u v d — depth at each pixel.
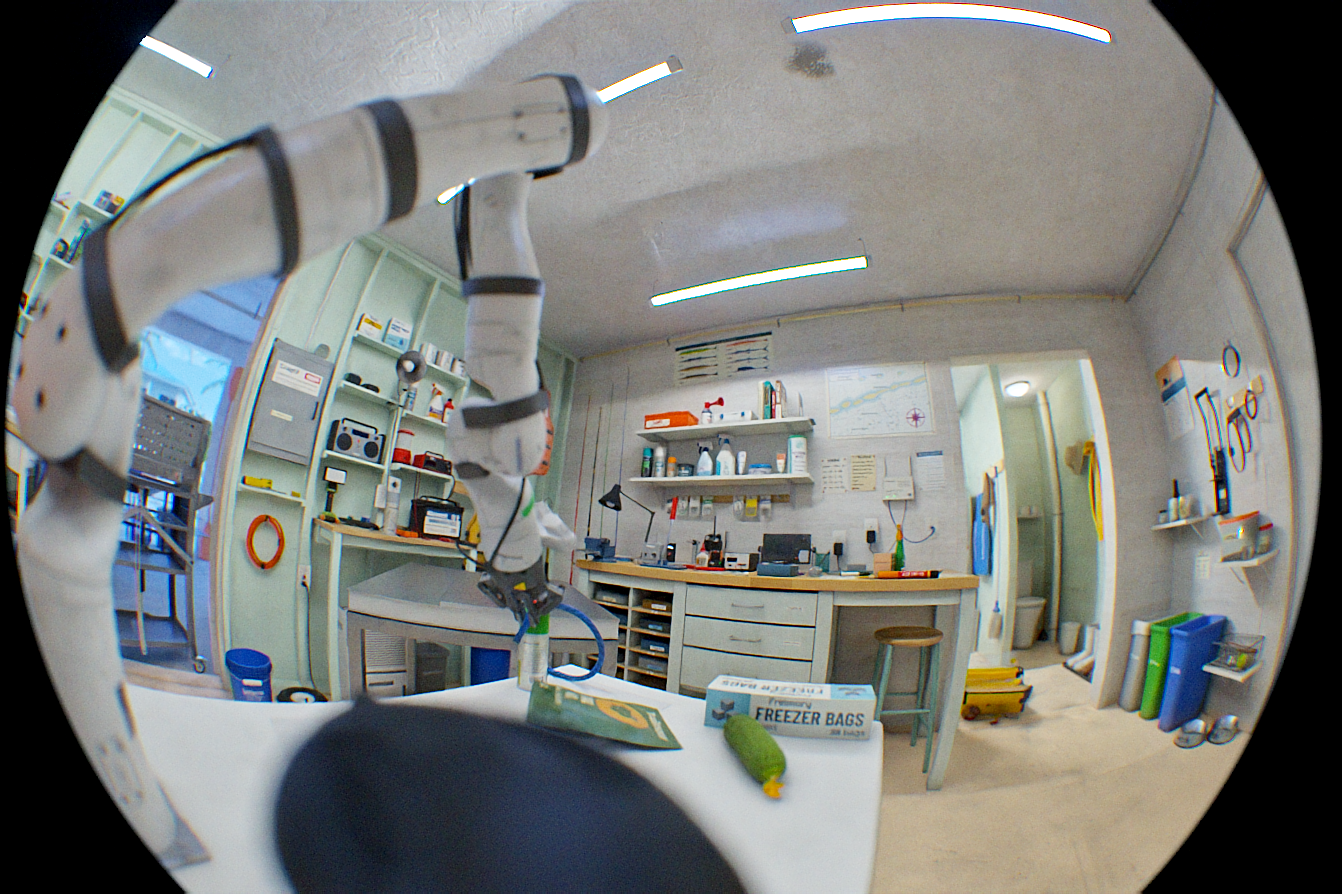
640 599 1.868
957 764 1.032
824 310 2.333
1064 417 2.439
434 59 0.813
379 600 0.801
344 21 0.497
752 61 0.902
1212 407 0.549
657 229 1.811
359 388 1.616
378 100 0.142
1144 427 1.123
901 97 0.892
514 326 0.329
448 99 0.174
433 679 1.624
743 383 2.484
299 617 1.238
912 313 2.043
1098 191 0.805
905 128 1.018
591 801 0.056
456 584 1.236
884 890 0.469
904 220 1.488
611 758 0.082
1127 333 1.239
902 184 1.290
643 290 2.336
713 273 2.125
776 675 1.380
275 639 1.140
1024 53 0.469
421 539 1.665
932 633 1.303
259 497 1.207
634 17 0.764
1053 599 2.333
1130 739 0.489
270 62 0.474
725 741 0.439
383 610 0.800
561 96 0.237
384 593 0.838
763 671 1.409
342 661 1.243
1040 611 2.285
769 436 2.316
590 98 0.260
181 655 0.719
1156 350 1.021
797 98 1.021
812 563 1.826
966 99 0.785
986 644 2.357
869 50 0.751
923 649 1.408
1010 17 0.332
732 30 0.792
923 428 1.883
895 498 1.849
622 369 2.996
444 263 2.048
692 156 1.358
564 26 0.784
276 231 0.121
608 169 1.445
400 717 0.067
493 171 0.236
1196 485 0.703
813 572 1.583
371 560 1.661
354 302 1.677
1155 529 0.975
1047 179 0.928
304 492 1.416
